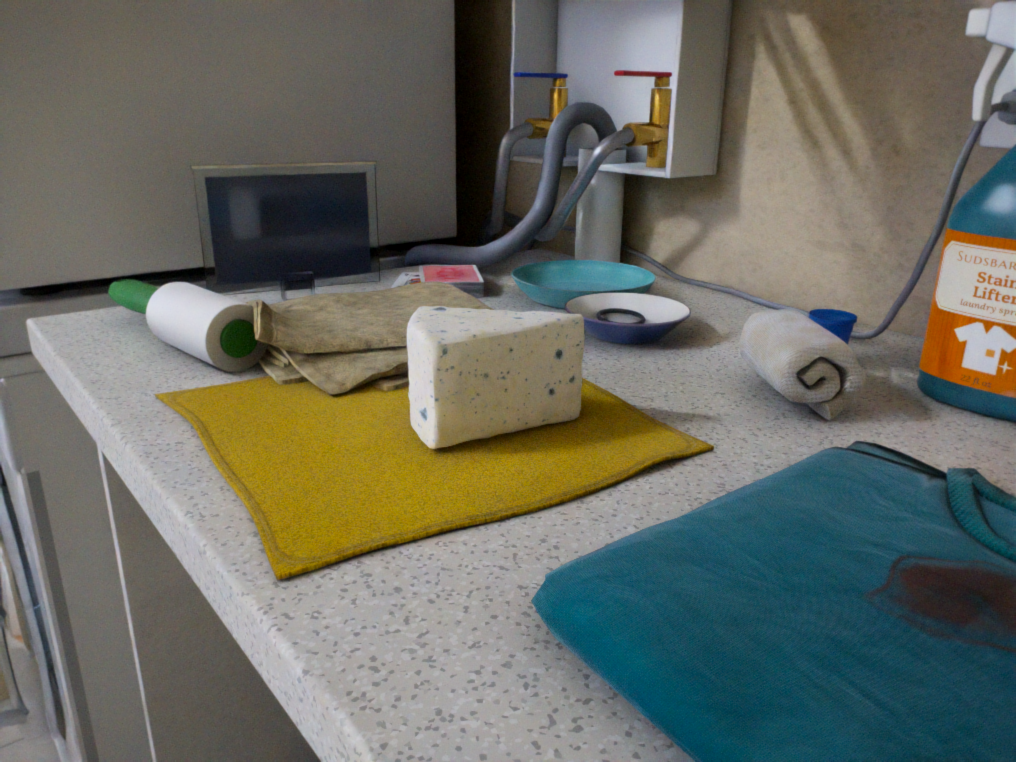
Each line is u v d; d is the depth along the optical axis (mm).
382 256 1022
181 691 916
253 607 328
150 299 636
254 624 326
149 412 521
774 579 325
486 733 263
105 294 823
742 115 806
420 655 299
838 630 298
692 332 710
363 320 625
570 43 963
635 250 939
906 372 613
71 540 868
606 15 910
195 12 802
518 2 930
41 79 738
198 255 869
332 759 281
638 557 327
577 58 959
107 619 917
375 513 395
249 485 420
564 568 319
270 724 1007
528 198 1095
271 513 393
